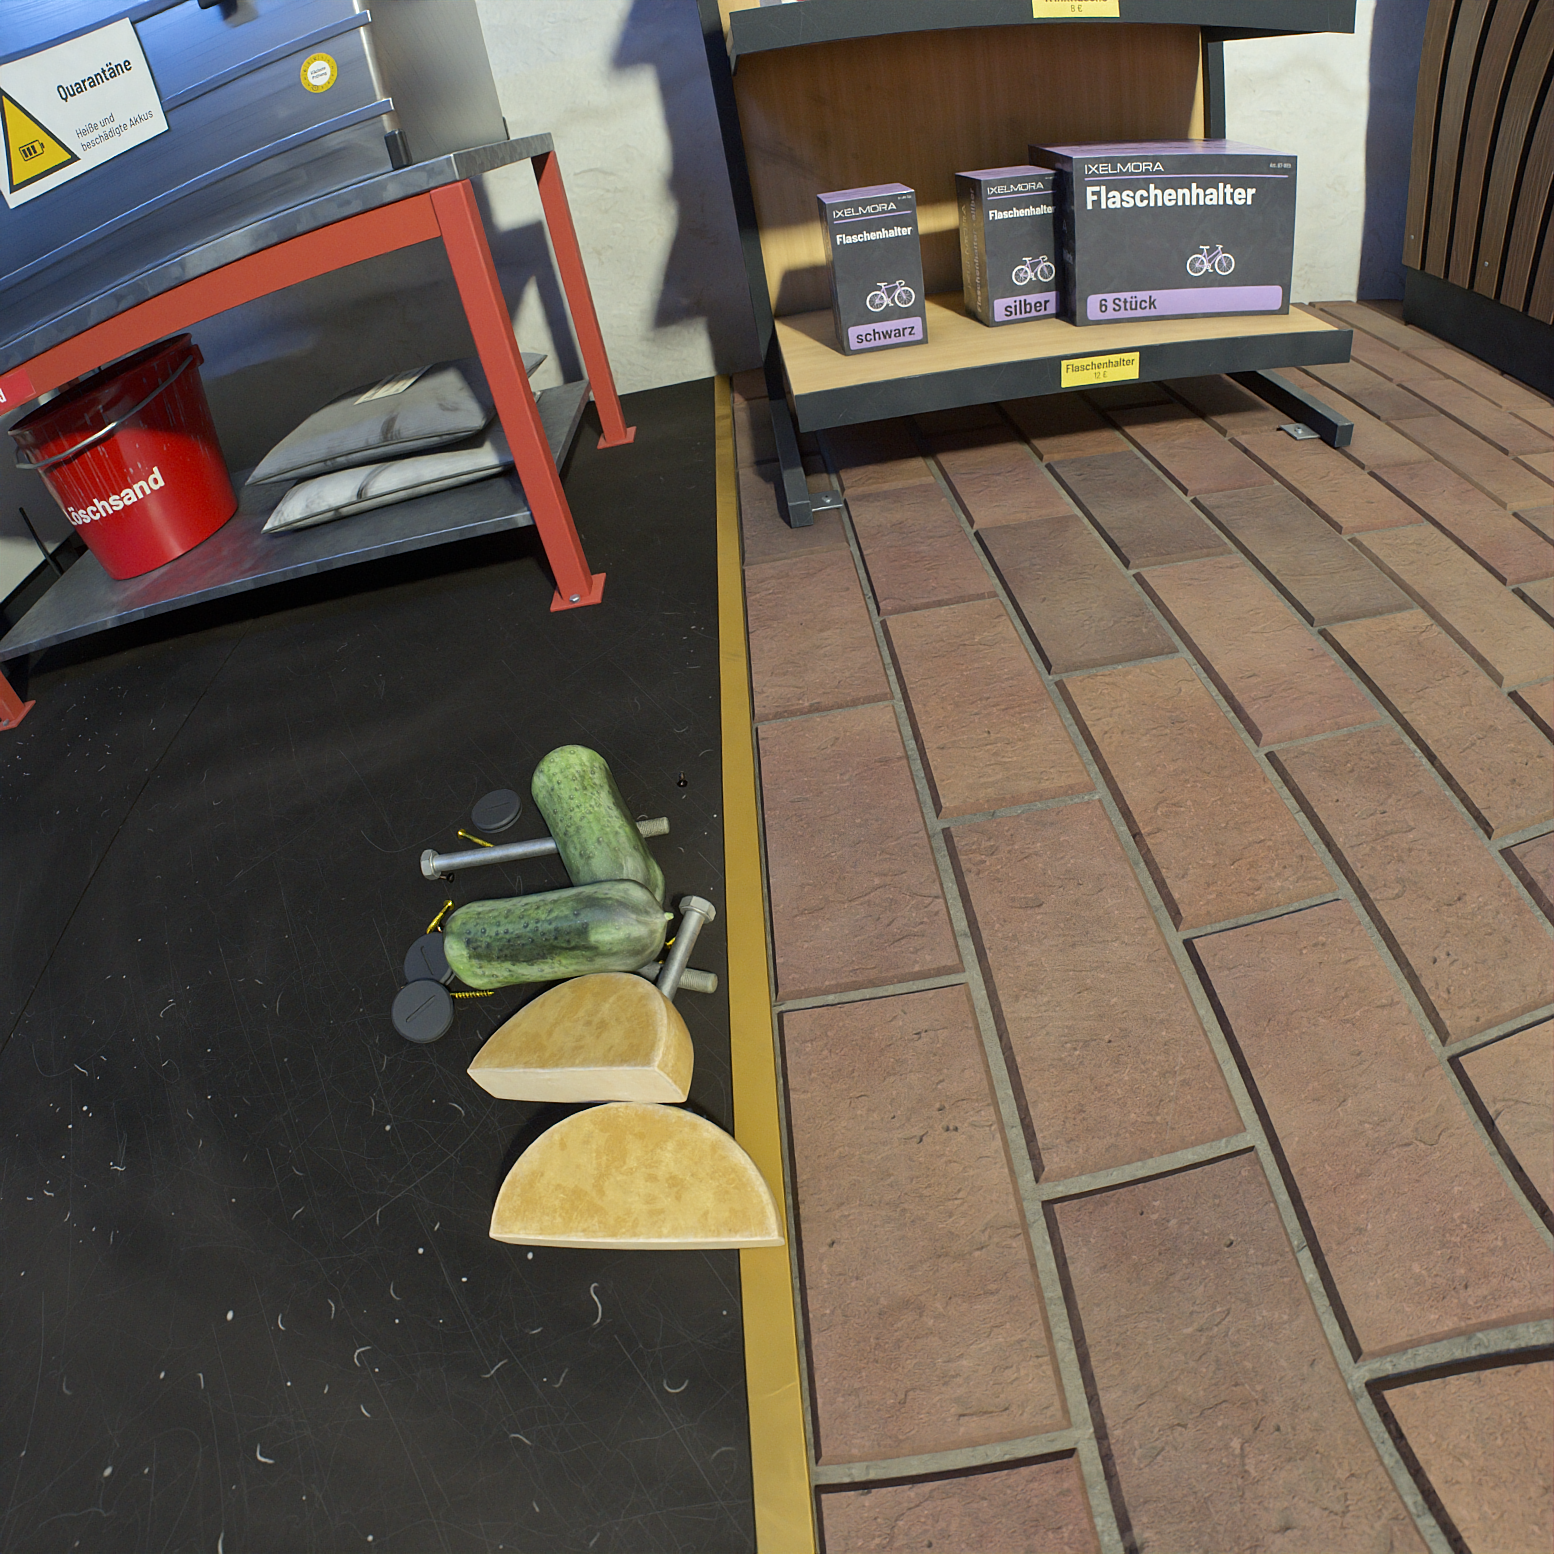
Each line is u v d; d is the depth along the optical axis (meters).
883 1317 0.314
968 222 0.881
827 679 0.680
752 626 0.758
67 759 0.785
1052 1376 0.279
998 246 0.855
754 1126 0.399
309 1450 0.277
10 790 0.757
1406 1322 0.256
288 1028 0.480
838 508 0.921
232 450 1.359
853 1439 0.272
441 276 1.231
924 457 0.997
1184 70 0.890
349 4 0.505
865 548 0.834
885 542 0.838
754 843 0.554
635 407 1.304
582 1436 0.282
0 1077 0.454
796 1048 0.432
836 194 0.839
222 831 0.647
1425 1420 0.233
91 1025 0.489
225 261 0.605
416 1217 0.375
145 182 0.559
